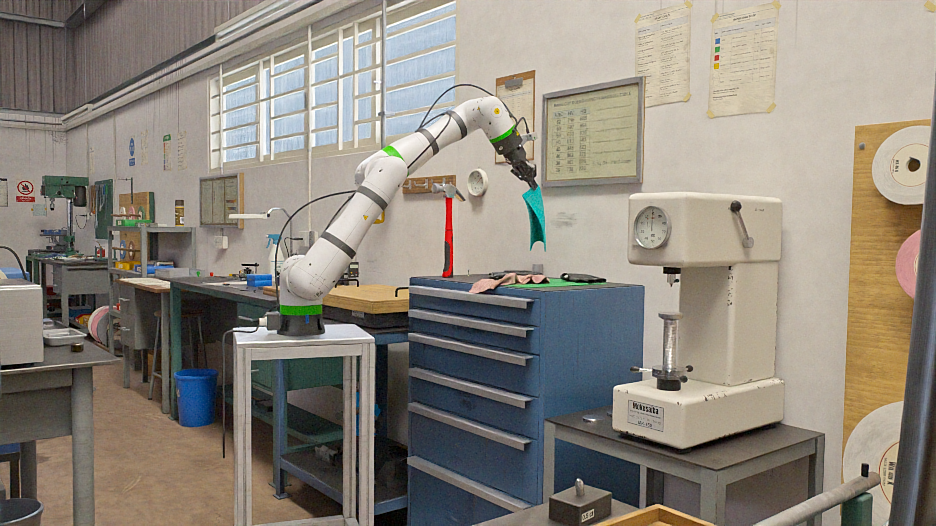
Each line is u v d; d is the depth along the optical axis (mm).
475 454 2423
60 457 3778
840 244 1941
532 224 2649
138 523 2962
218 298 5253
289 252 4482
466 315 2457
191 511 3092
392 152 2502
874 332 1820
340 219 2287
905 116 1812
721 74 2197
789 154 2042
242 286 3988
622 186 2496
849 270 1863
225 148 5277
